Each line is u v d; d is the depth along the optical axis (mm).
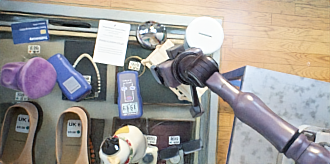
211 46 770
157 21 907
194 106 694
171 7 1828
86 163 819
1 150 783
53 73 791
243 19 1900
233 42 1882
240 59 1885
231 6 1891
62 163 824
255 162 1042
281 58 1930
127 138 785
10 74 762
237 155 1033
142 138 832
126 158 754
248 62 1893
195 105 694
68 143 823
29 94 741
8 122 783
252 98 542
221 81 572
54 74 794
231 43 1880
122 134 797
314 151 505
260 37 1913
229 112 1859
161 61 736
